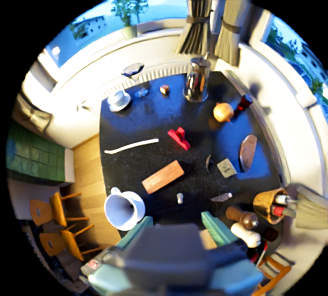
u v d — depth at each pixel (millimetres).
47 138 643
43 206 439
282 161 433
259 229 324
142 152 408
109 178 385
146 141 406
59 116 578
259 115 500
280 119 416
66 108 574
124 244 67
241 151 392
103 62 435
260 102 525
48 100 332
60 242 414
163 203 366
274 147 456
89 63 370
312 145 209
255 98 528
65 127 756
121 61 506
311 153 236
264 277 397
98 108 742
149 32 376
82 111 745
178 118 439
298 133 309
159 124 433
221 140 416
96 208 1032
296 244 223
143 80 687
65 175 927
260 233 318
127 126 435
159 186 368
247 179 380
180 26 389
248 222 216
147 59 578
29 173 280
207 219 121
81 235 907
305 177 291
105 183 380
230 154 403
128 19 184
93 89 574
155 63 612
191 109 449
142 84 495
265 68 332
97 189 1089
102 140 423
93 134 1169
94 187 1093
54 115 515
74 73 337
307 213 200
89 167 1151
